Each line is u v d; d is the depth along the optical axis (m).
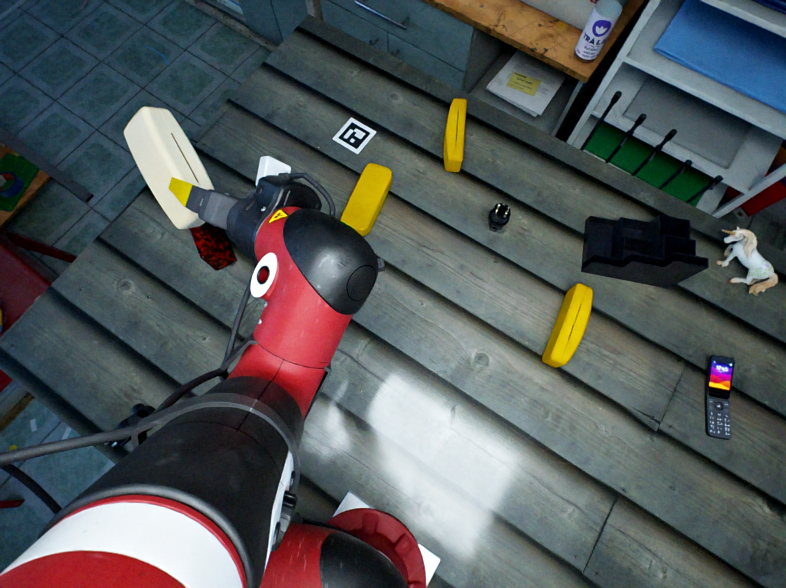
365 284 0.400
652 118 1.051
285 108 0.995
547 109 1.487
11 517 1.463
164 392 0.793
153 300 0.850
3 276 1.209
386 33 1.433
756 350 0.804
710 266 0.858
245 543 0.174
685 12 0.925
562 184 0.922
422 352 0.810
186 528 0.158
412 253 0.875
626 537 0.709
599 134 1.232
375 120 0.981
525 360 0.803
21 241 1.510
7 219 1.637
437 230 0.891
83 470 1.507
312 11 1.578
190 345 0.820
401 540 0.682
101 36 2.152
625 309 0.832
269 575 0.364
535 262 0.866
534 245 0.877
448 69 1.395
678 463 0.743
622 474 0.739
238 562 0.169
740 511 0.719
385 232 0.891
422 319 0.831
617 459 0.747
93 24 2.178
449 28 1.260
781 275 0.850
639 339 0.813
